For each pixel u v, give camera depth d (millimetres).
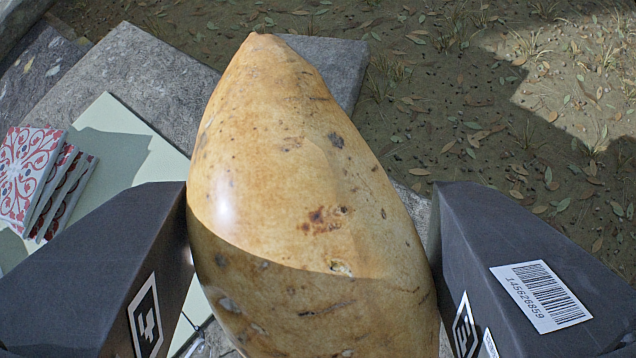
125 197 109
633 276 906
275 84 105
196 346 268
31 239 347
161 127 410
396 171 1171
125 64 465
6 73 663
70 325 67
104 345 64
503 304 73
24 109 593
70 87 470
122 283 78
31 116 464
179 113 413
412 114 1244
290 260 96
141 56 466
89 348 62
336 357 99
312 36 1353
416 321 104
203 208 102
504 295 75
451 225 103
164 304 96
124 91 445
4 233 386
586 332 64
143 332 81
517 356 64
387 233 104
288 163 98
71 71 484
